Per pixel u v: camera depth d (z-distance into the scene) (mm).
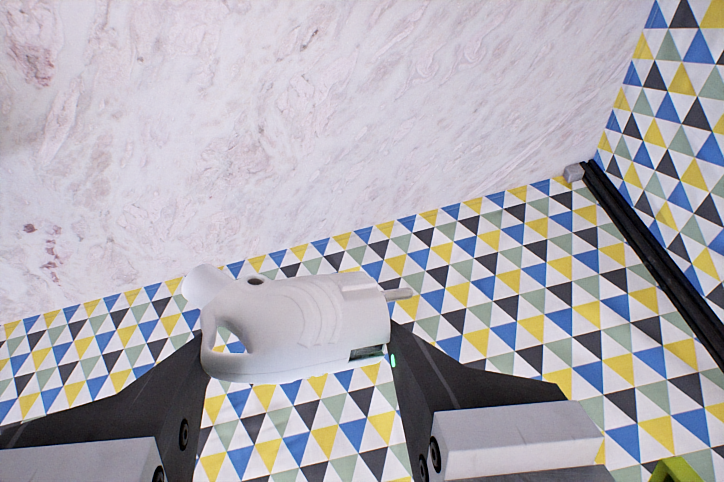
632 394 423
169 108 404
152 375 123
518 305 498
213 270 159
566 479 98
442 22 385
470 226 573
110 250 548
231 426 482
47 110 384
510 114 487
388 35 386
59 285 586
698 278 443
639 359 440
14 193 450
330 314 140
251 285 152
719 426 394
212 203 514
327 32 374
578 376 442
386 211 586
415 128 478
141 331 579
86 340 589
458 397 110
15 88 364
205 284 154
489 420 100
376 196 558
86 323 605
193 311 582
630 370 435
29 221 485
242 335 146
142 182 469
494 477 98
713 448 386
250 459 457
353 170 513
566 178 581
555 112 497
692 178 417
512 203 582
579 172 567
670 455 389
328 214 569
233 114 422
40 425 101
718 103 367
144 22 341
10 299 591
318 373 144
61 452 92
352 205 563
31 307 614
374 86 425
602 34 425
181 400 116
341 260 582
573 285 499
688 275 456
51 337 603
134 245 549
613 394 426
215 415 493
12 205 462
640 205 504
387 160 510
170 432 106
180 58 368
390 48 396
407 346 139
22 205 465
